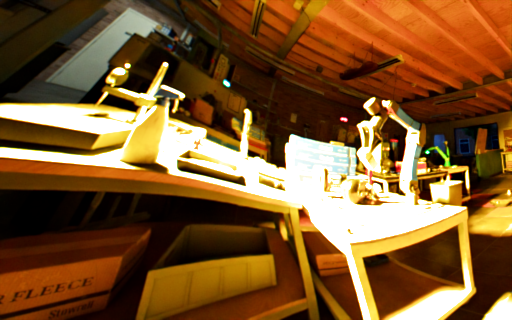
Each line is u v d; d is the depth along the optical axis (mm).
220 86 1246
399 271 488
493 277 586
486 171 5540
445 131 9180
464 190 3918
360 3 2185
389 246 323
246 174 268
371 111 756
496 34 2888
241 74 2879
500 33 3135
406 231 412
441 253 988
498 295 365
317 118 5043
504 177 5362
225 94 1319
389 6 2457
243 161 369
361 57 3217
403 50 3458
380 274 402
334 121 5607
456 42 2994
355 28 2650
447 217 594
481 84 4737
